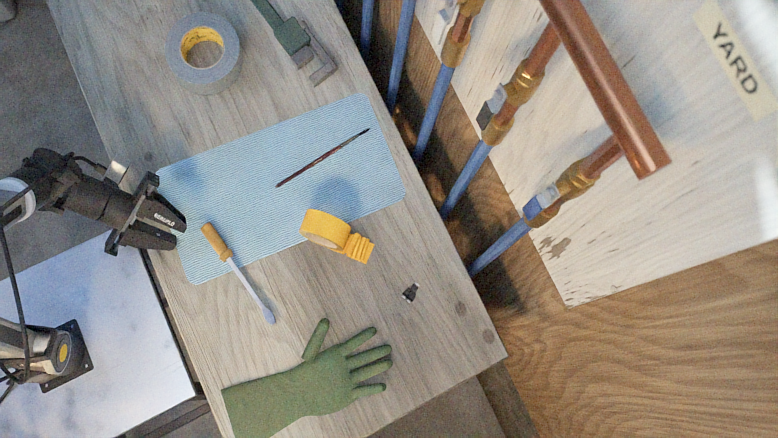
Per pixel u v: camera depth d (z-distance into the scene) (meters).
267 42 1.276
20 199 0.894
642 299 0.855
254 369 1.142
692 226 0.658
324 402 1.127
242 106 1.245
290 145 1.230
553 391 1.367
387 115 1.259
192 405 1.958
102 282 1.174
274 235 1.191
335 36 1.288
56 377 1.131
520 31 0.824
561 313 1.143
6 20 2.164
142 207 1.050
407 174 1.236
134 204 1.051
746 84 0.517
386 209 1.219
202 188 1.201
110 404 1.131
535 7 0.766
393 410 1.142
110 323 1.160
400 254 1.202
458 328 1.180
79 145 2.108
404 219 1.217
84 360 1.140
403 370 1.158
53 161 0.988
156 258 1.173
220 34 1.221
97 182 1.027
